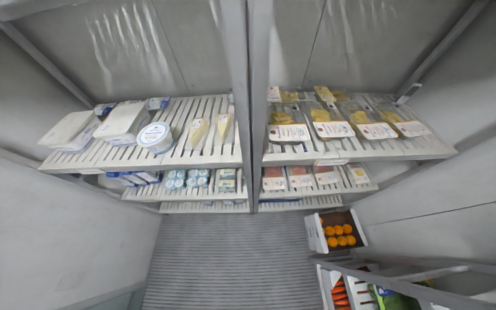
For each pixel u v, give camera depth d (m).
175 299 0.963
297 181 0.850
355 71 0.623
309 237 1.151
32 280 0.432
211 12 0.439
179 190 0.851
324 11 0.440
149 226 1.127
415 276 0.408
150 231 1.133
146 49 0.519
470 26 0.402
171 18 0.444
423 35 0.479
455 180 0.487
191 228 1.273
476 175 0.425
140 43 0.499
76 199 0.616
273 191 0.835
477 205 0.432
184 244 1.193
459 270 0.403
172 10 0.426
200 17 0.449
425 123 0.541
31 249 0.442
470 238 0.437
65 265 0.543
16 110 0.420
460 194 0.471
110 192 0.756
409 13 0.426
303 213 1.327
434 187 0.563
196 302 0.955
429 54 0.537
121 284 0.811
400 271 0.599
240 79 0.217
